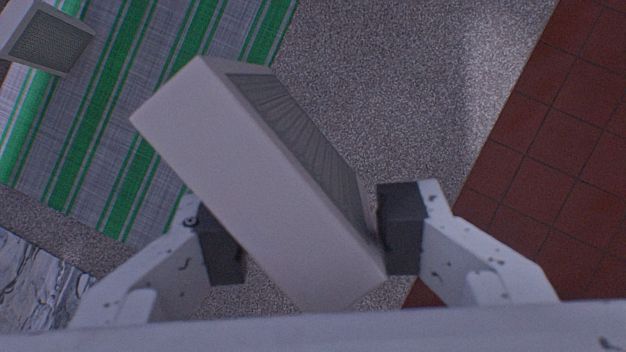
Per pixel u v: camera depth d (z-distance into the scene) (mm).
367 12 452
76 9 493
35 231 503
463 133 441
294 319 69
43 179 500
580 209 1278
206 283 108
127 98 486
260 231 94
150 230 484
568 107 1280
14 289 504
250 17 467
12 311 504
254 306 470
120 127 487
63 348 67
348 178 151
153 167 482
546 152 1289
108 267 492
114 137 488
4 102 505
